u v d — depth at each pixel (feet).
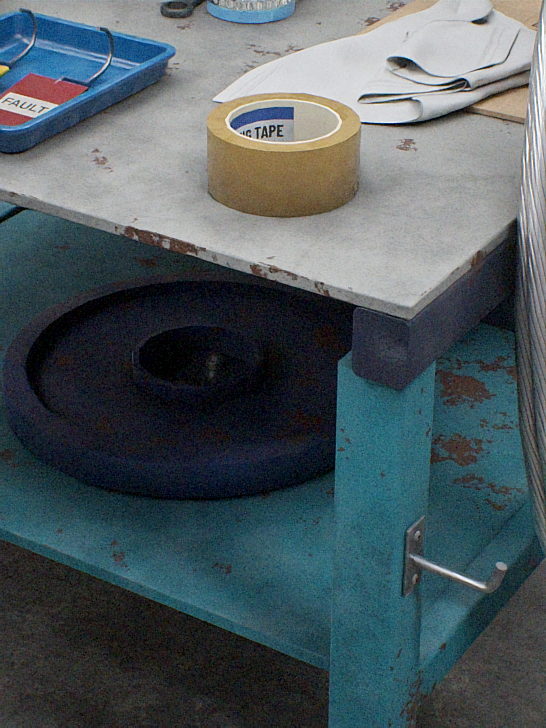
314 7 5.222
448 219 3.992
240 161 3.960
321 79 4.657
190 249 3.892
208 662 6.038
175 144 4.349
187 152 4.307
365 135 4.404
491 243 3.915
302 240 3.897
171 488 5.014
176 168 4.225
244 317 5.803
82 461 5.069
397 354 3.707
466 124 4.466
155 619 6.236
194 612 4.653
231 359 5.636
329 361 5.559
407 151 4.320
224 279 5.944
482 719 5.803
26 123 4.242
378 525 3.957
